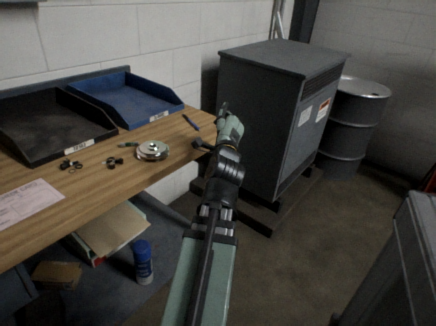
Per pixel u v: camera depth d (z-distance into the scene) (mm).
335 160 2253
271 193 1727
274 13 2006
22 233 543
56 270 1069
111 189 666
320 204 2084
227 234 492
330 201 2121
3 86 922
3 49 883
